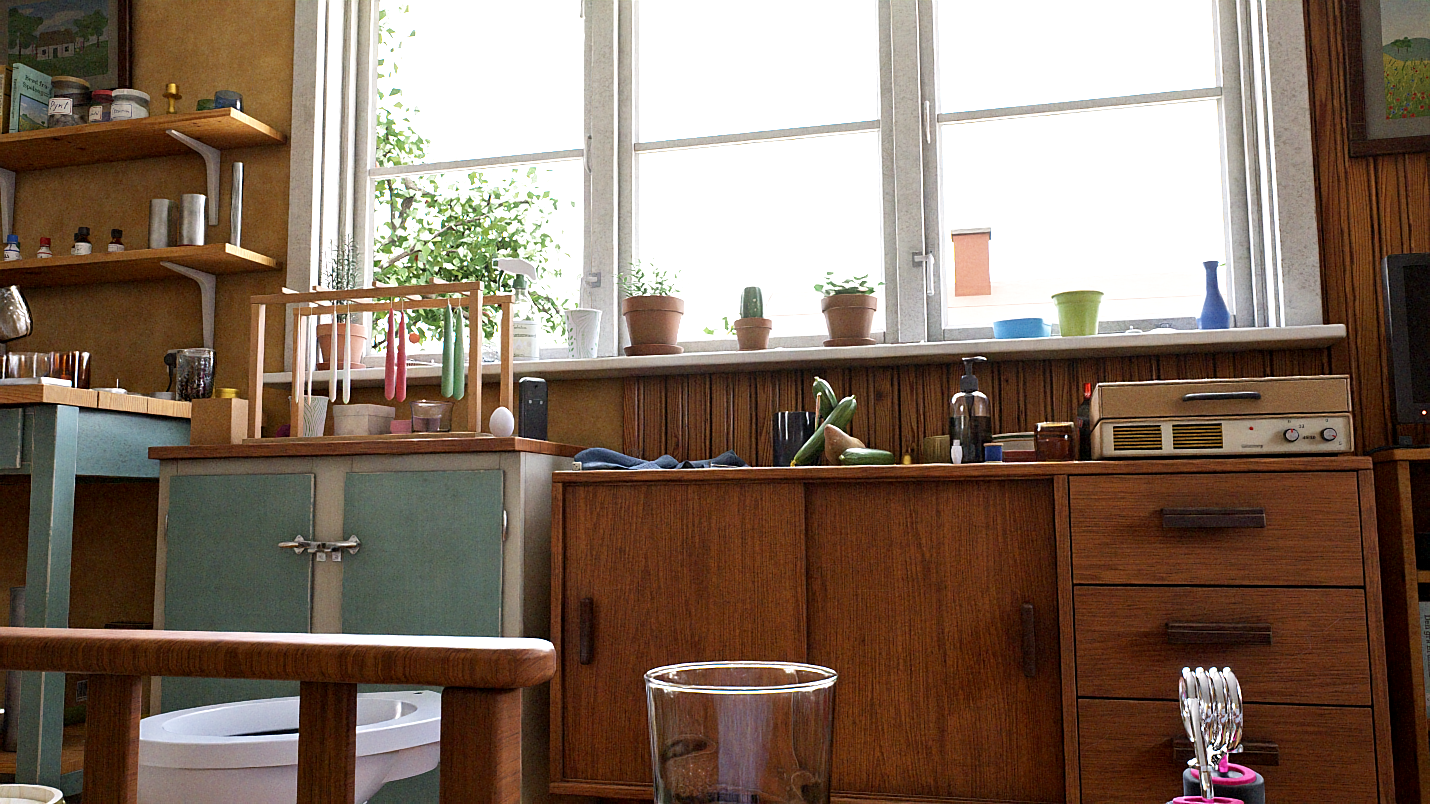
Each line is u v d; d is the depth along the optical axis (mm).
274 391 2652
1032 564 1808
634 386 2407
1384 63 2071
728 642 1903
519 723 871
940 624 1836
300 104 2673
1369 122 2074
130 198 2814
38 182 2894
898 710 1840
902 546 1864
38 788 1454
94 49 2870
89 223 2839
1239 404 1733
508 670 829
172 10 2836
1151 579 1732
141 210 2801
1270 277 2133
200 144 2689
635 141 2592
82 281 2783
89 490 2761
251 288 2696
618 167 2582
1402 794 1906
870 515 1882
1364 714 1640
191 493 2190
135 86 2843
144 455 2283
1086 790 1727
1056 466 1781
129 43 2837
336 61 2736
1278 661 1676
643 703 1931
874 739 1845
